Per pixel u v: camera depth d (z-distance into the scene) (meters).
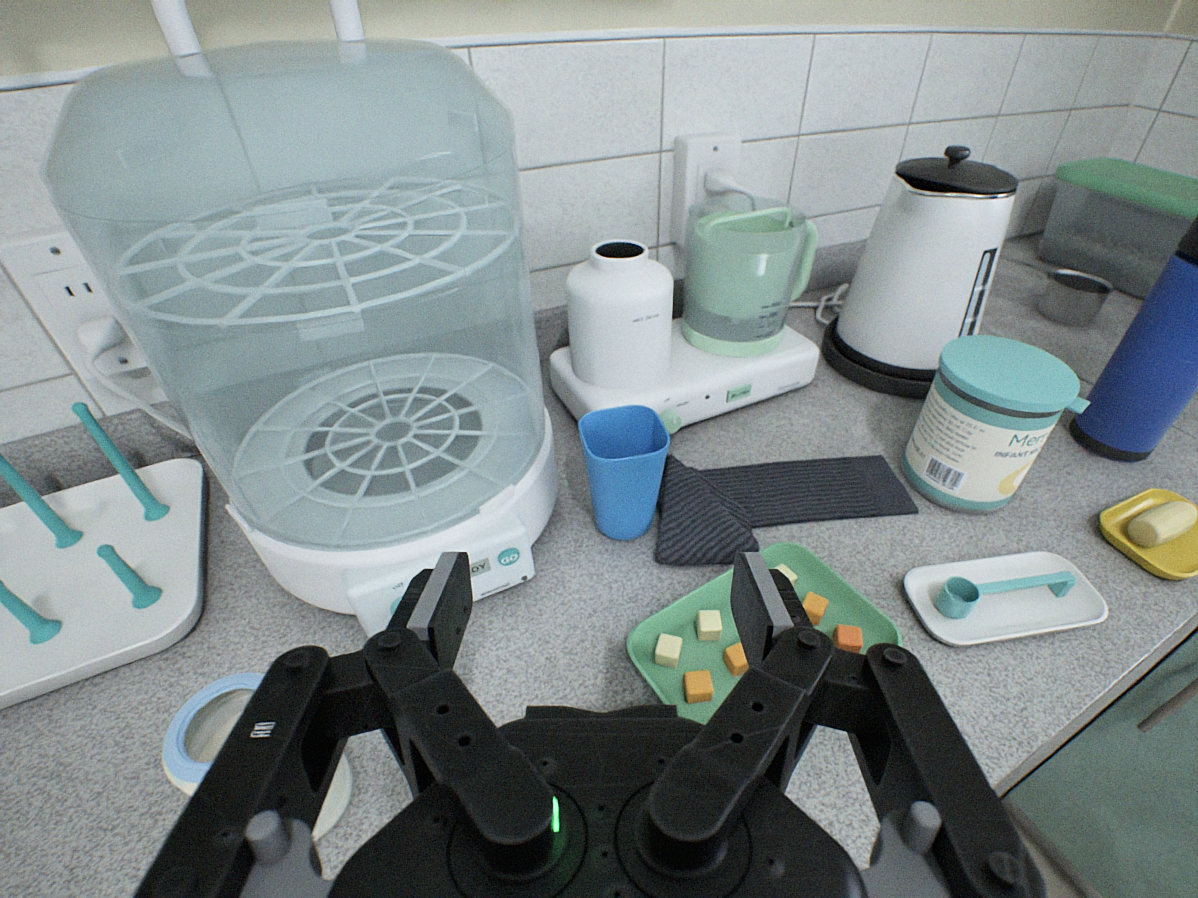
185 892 0.078
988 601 0.433
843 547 0.478
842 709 0.131
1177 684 0.717
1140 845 0.826
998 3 0.720
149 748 0.351
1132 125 0.990
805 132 0.700
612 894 0.082
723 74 0.608
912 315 0.599
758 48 0.609
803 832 0.092
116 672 0.389
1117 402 0.535
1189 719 0.715
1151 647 0.404
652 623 0.406
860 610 0.419
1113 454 0.557
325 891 0.087
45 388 0.482
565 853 0.088
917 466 0.518
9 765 0.340
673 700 0.374
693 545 0.456
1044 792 0.961
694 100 0.611
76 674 0.373
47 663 0.390
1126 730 0.798
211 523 0.498
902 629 0.419
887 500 0.514
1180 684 0.714
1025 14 0.752
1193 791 0.735
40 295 0.419
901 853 0.095
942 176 0.543
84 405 0.426
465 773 0.094
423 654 0.127
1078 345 0.740
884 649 0.132
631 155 0.616
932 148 0.816
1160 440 0.588
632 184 0.635
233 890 0.084
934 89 0.754
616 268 0.496
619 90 0.568
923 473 0.512
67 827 0.315
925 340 0.609
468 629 0.419
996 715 0.369
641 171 0.631
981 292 0.587
